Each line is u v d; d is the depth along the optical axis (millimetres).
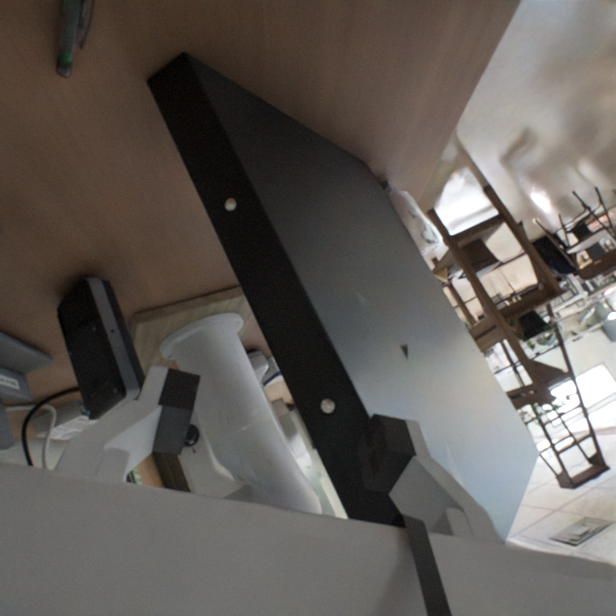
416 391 269
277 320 233
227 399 620
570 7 1762
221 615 78
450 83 432
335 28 313
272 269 238
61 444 1073
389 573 93
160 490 94
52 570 75
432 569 94
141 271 484
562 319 10460
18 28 225
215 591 80
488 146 2559
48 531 80
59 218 357
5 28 223
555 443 4815
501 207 3065
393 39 347
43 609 70
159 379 131
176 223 434
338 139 431
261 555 88
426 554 97
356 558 94
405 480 140
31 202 329
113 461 103
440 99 449
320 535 96
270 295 236
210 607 78
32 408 682
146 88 288
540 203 4179
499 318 2807
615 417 8990
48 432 726
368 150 473
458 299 4067
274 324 233
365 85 380
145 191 374
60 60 242
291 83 340
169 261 492
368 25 324
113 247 423
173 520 88
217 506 94
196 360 638
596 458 4630
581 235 5519
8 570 73
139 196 376
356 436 212
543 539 5247
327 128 409
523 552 110
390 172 539
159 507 90
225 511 94
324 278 256
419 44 365
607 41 2119
